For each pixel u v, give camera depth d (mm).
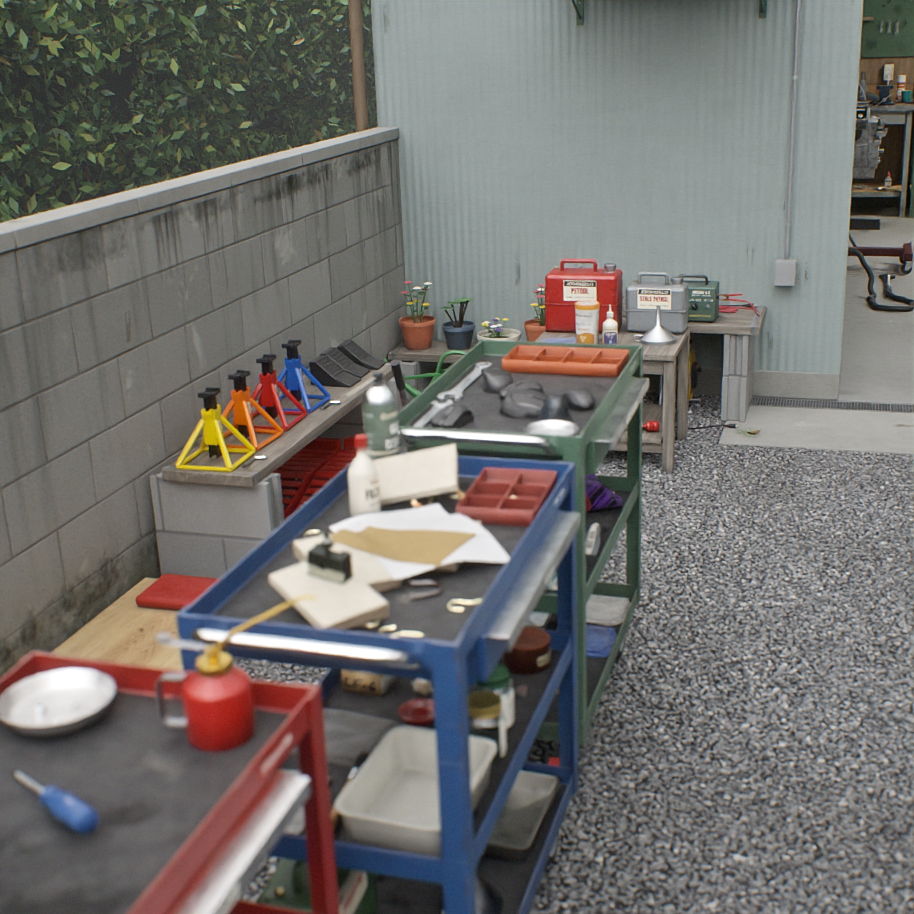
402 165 5871
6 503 3253
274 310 4691
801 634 3552
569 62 5499
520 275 5872
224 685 1550
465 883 1847
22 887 1329
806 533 4244
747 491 4624
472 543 2089
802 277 5503
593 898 2537
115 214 3634
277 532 2141
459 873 1844
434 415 2778
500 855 2403
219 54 6827
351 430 4908
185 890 1327
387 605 1868
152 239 3848
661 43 5364
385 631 1854
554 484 2365
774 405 5601
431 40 5641
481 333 5828
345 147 5219
